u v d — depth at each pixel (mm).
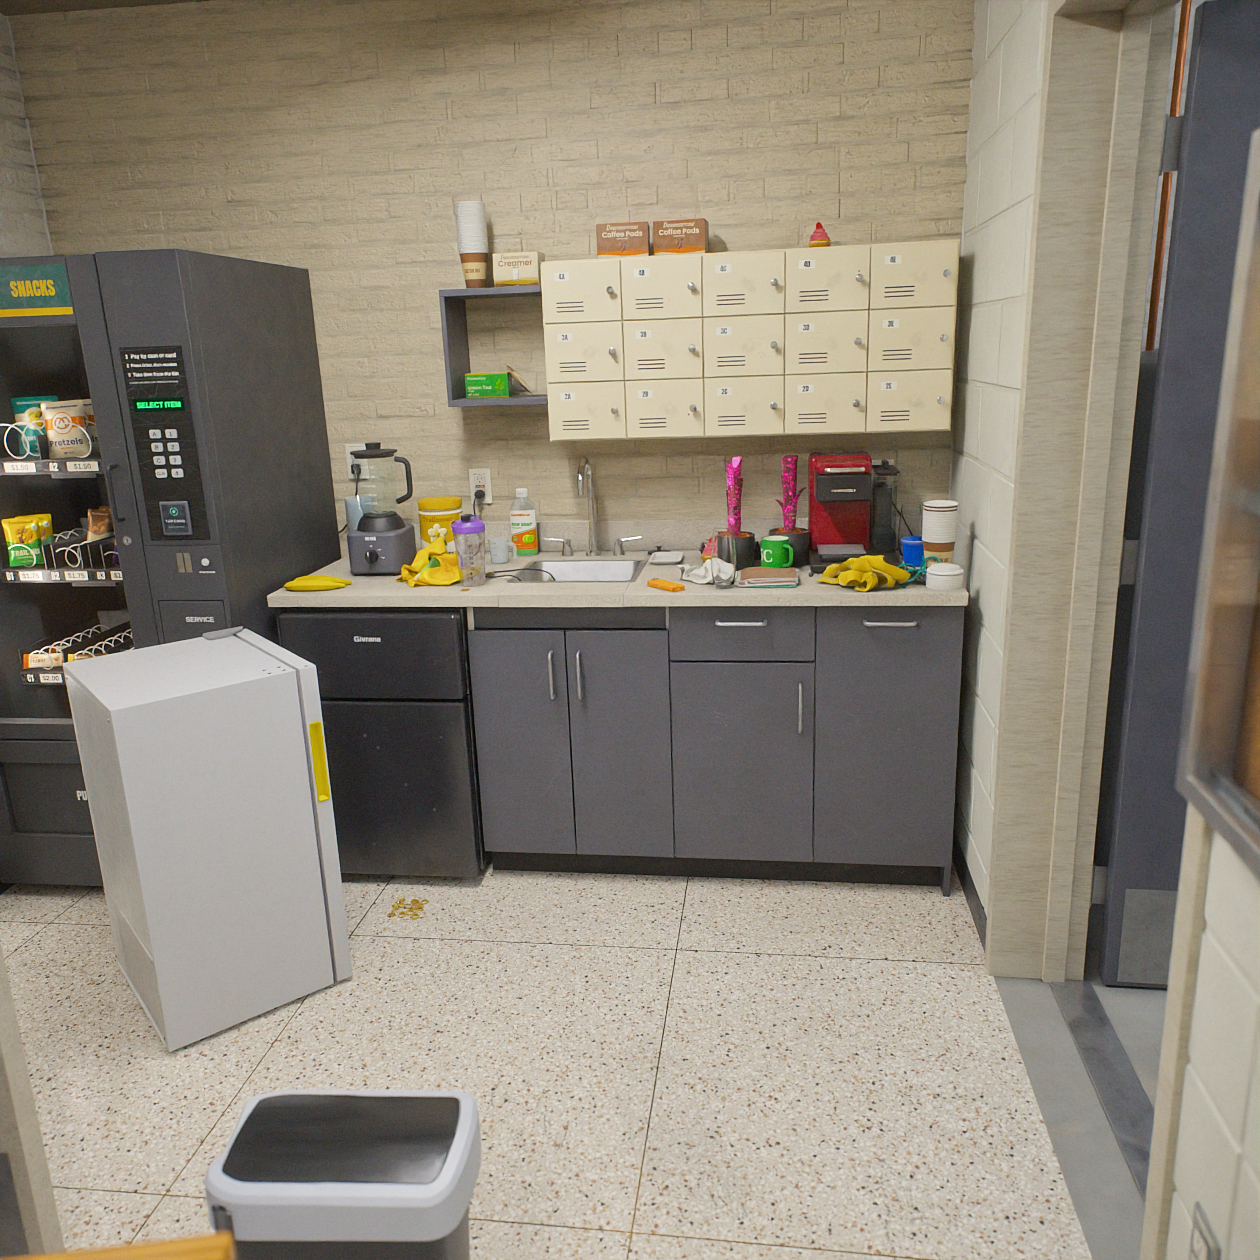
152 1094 2310
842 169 3045
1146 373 2594
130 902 2456
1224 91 2016
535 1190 2002
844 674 2826
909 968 2653
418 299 3313
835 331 2926
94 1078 2371
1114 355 2173
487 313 3293
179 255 2594
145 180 3335
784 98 3017
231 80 3215
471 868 3096
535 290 3037
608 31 3035
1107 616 2332
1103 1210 1915
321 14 3127
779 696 2869
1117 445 2233
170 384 2674
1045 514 2292
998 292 2564
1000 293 2541
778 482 3309
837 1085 2249
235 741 2378
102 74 3267
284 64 3180
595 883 3128
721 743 2930
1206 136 2040
